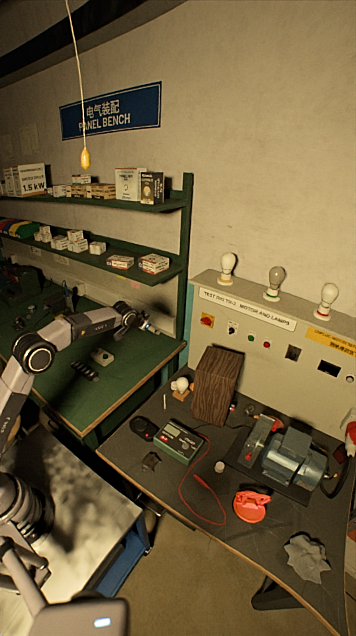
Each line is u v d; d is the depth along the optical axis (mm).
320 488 839
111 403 1098
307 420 1075
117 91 1000
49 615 191
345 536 702
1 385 511
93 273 1660
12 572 318
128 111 1026
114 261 1150
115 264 1157
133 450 974
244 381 1193
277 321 957
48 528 681
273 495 833
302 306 920
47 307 1640
